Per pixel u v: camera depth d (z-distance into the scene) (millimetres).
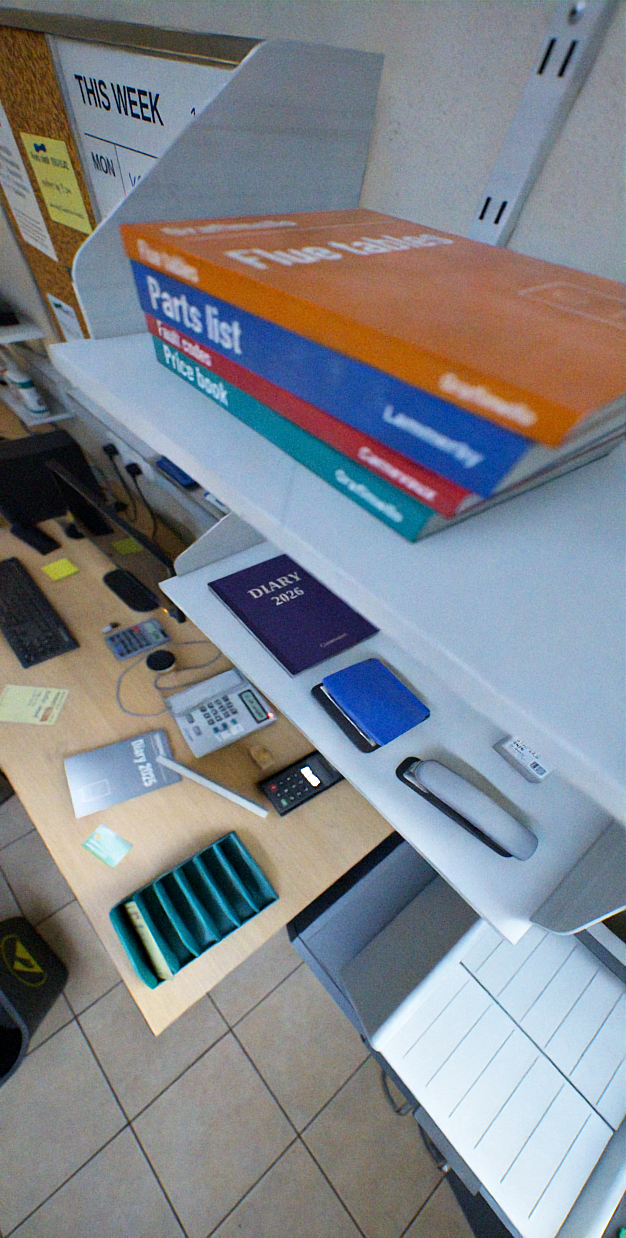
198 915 725
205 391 252
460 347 141
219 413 246
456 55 238
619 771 136
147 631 1121
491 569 187
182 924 742
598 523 214
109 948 740
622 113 209
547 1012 592
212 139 237
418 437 159
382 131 286
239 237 200
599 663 161
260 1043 1159
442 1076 545
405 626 167
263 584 607
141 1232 960
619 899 358
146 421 235
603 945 626
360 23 259
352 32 265
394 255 204
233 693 1002
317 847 862
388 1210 1008
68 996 1183
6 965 1034
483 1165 504
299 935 774
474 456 147
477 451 145
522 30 215
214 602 600
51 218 670
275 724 1013
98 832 844
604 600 181
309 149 267
